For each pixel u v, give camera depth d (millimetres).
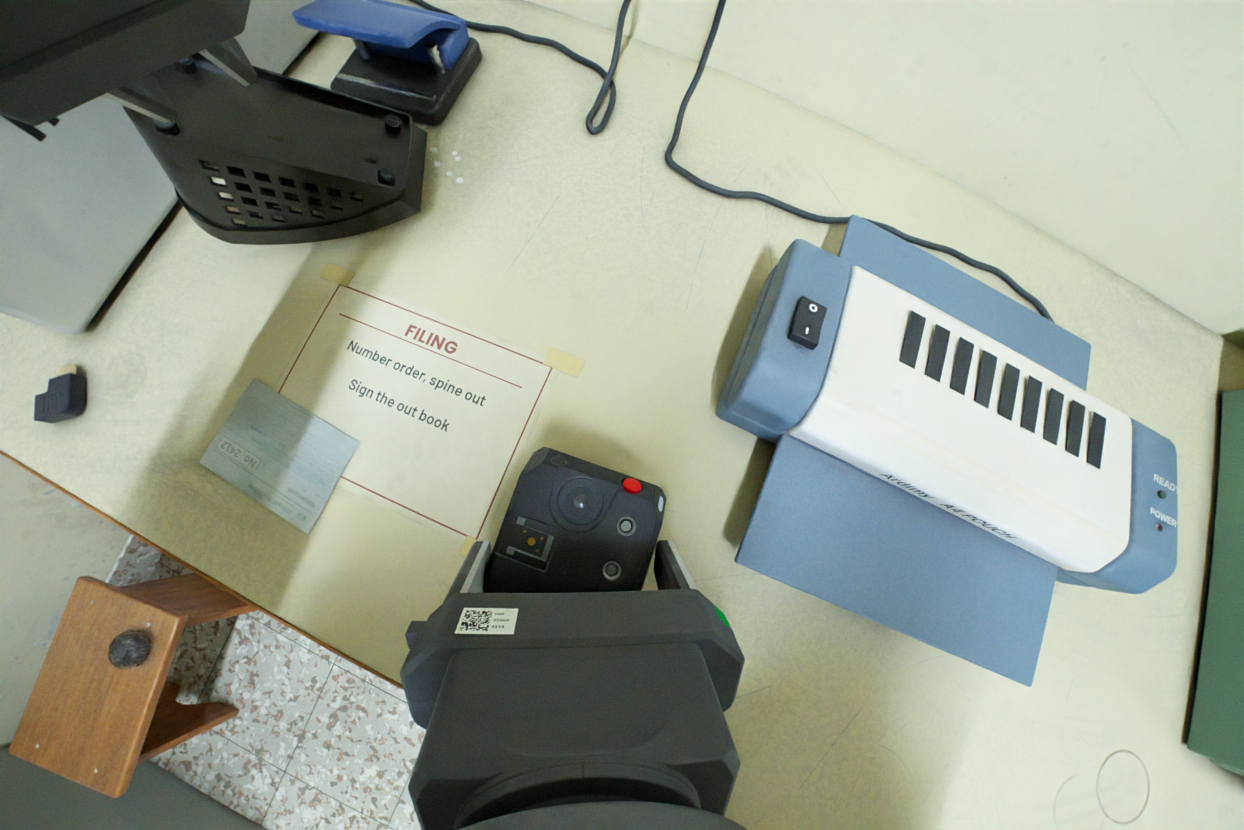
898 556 256
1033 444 235
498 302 307
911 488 249
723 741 95
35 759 612
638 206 330
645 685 111
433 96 317
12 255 221
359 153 266
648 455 294
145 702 646
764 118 358
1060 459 235
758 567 250
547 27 363
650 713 102
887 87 319
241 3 128
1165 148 262
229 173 233
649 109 350
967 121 314
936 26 267
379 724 906
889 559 256
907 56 292
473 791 85
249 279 298
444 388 292
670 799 86
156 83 163
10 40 97
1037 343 294
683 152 343
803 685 272
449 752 88
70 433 267
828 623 281
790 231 336
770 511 256
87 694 639
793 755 263
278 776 866
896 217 348
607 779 81
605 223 325
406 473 280
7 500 615
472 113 338
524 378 297
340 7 271
